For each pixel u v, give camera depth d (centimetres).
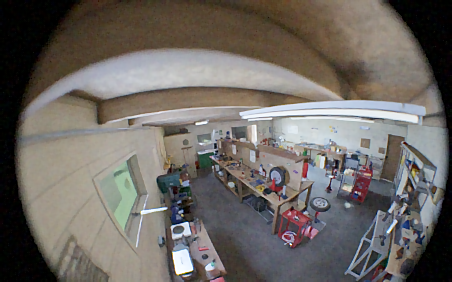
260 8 13.5
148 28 9.0
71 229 11.8
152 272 52.2
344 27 11.2
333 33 15.3
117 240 37.4
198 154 612.3
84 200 25.1
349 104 41.6
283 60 20.2
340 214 212.6
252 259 165.0
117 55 8.4
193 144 638.5
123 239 43.3
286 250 170.5
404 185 86.6
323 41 20.4
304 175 195.7
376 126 270.9
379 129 260.0
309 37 20.7
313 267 118.4
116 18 5.5
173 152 470.2
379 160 257.3
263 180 281.0
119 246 36.2
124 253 36.9
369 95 56.1
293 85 72.4
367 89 45.8
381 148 260.8
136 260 43.9
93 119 39.2
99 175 41.1
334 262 109.0
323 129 520.7
